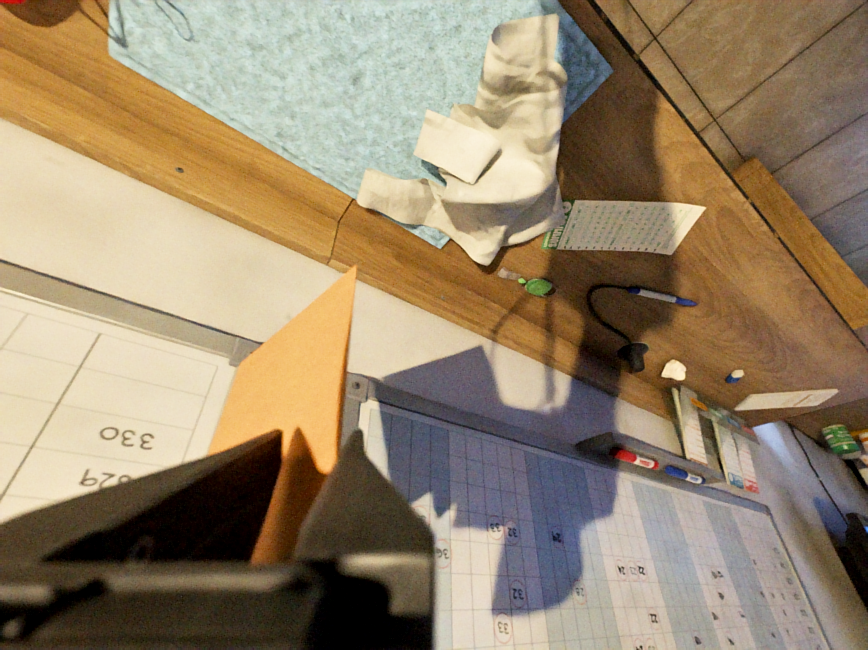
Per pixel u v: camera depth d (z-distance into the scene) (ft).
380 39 1.126
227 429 0.610
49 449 0.825
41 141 1.155
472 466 1.515
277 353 0.641
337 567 0.176
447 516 1.342
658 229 1.709
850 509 5.344
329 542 0.187
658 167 1.471
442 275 1.968
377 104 1.274
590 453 2.027
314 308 0.635
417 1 1.054
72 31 1.124
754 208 1.623
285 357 0.607
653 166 1.468
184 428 0.991
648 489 2.237
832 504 4.869
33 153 1.126
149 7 1.067
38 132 1.143
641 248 1.804
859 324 3.435
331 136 1.363
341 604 0.176
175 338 1.066
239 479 0.332
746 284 2.015
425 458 1.398
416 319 1.790
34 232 1.037
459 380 1.776
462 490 1.432
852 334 2.391
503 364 2.037
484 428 1.636
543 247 1.805
